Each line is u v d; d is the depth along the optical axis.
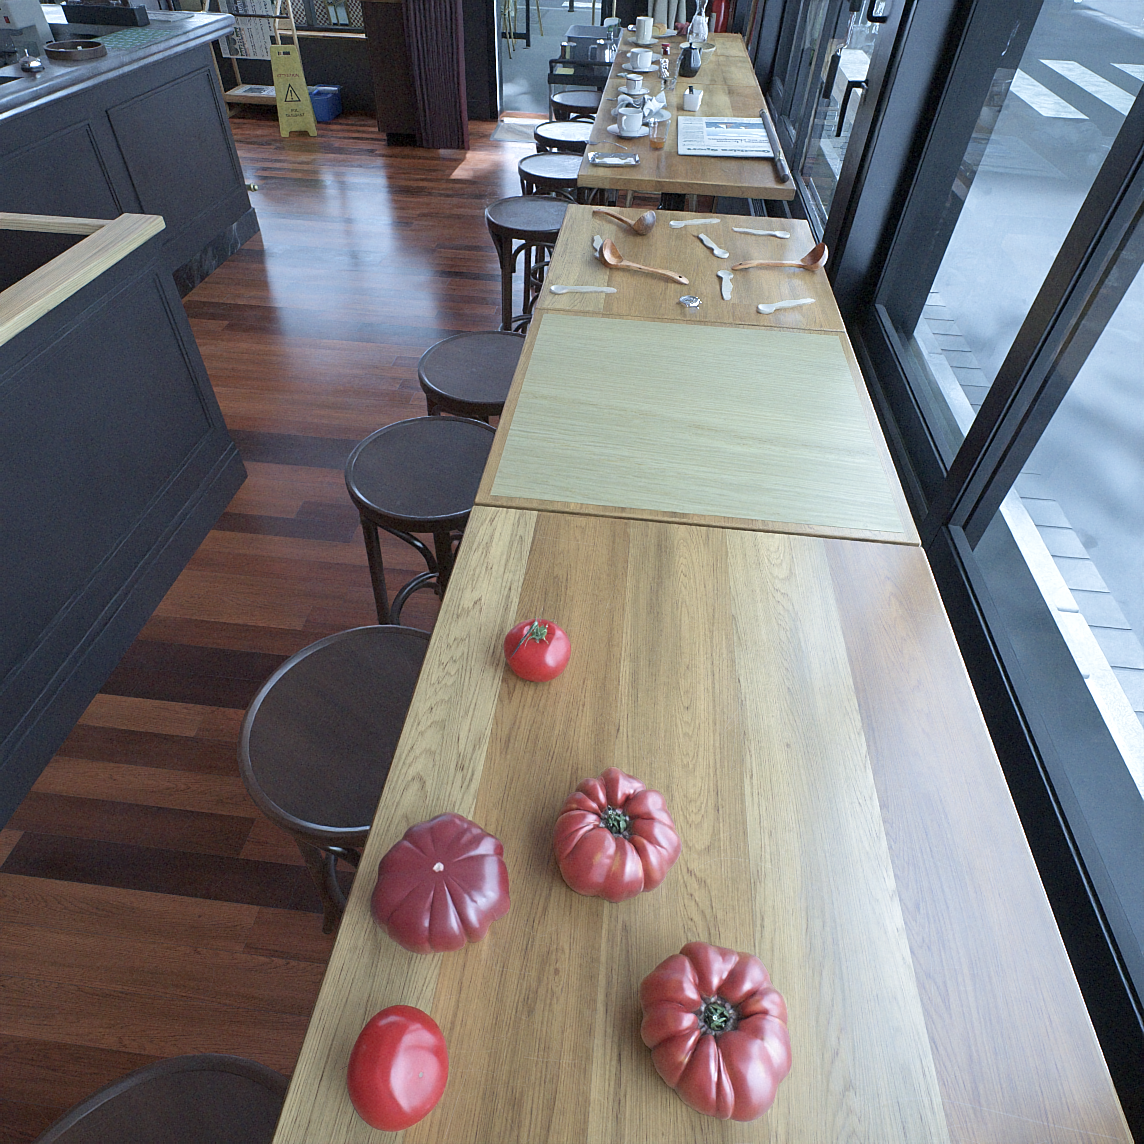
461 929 0.561
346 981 0.579
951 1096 0.536
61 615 1.947
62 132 3.013
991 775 0.727
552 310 1.439
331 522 2.666
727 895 0.636
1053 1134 0.522
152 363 2.229
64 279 1.844
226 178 4.241
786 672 0.812
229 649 2.234
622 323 1.406
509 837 0.668
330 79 6.657
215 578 2.447
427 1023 0.513
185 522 2.456
